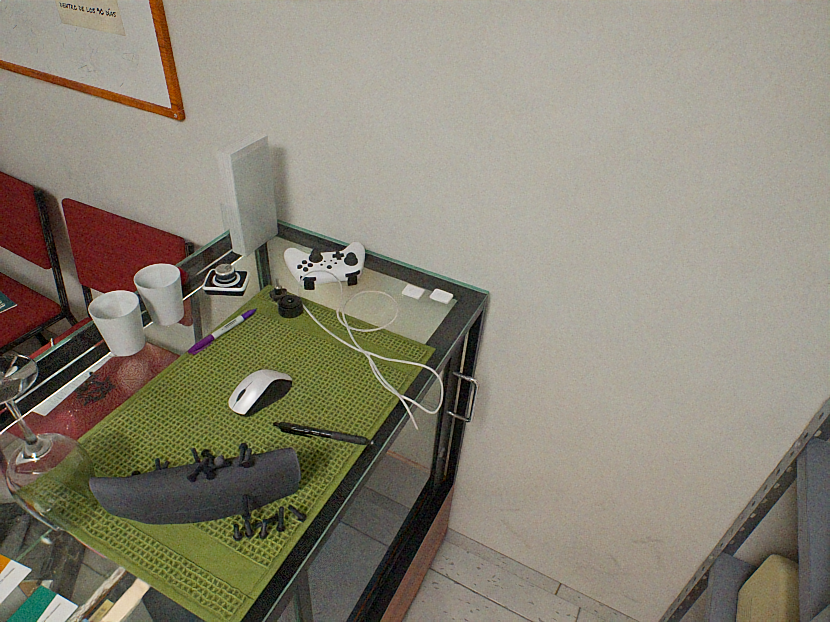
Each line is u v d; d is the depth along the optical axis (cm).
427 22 88.8
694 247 89.1
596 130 86.1
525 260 104.5
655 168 85.3
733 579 115.8
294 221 126.3
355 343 94.7
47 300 175.5
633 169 86.8
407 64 94.1
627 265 95.9
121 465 75.0
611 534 135.5
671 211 87.7
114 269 154.3
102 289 160.5
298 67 104.0
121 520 69.2
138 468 74.8
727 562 118.5
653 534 129.0
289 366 90.5
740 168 80.1
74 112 140.5
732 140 78.6
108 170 147.1
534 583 161.7
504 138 93.5
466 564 165.8
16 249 171.4
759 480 107.7
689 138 80.9
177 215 144.3
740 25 71.3
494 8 83.3
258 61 107.3
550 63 83.9
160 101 123.1
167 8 110.2
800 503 88.5
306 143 112.8
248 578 64.7
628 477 122.8
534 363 117.2
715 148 80.1
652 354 103.2
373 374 90.1
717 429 105.7
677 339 99.2
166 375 87.6
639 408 111.2
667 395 106.6
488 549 162.9
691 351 99.3
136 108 129.6
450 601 157.5
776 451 102.5
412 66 93.9
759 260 85.7
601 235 95.1
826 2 66.4
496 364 122.2
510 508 148.1
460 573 163.7
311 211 122.3
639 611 147.1
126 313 91.8
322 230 123.9
